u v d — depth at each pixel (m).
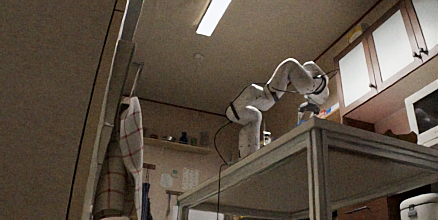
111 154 0.912
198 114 4.822
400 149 1.129
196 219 3.036
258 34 3.335
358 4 2.864
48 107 0.460
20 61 0.471
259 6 2.989
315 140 0.986
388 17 2.197
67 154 0.445
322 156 0.982
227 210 2.080
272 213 2.190
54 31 0.510
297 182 1.549
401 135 1.173
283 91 1.539
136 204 0.877
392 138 1.117
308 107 2.008
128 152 0.913
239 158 1.558
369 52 2.334
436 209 1.514
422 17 1.902
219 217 3.038
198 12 3.099
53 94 0.471
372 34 2.340
